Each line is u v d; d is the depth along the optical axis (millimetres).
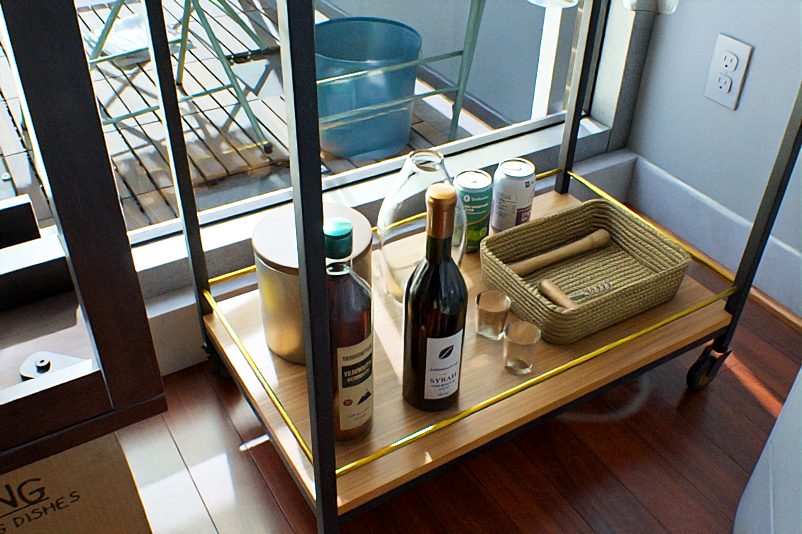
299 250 640
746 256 1073
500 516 1017
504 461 1088
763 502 871
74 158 549
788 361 1263
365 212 1300
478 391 994
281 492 1039
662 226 1541
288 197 1285
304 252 631
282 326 993
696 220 1464
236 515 1009
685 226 1492
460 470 1074
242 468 1068
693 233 1480
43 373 720
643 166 1540
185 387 1186
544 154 1462
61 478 722
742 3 1256
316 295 661
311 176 591
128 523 801
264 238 970
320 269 647
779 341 1302
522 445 1111
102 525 781
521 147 1455
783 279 1336
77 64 516
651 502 1040
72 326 778
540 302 1037
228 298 1189
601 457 1098
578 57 1237
